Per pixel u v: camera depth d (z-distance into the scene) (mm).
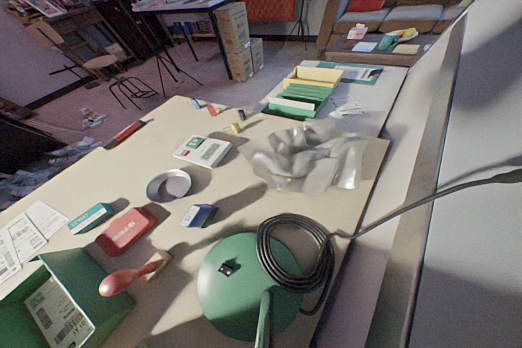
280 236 206
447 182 128
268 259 168
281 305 150
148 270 180
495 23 203
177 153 286
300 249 195
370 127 363
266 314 118
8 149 1303
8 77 1856
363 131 359
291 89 428
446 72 242
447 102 192
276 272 161
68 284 169
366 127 364
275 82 1741
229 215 231
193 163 297
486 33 208
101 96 2103
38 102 2129
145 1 1532
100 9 1982
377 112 387
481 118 135
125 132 361
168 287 191
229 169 278
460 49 249
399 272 117
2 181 1305
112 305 168
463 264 88
